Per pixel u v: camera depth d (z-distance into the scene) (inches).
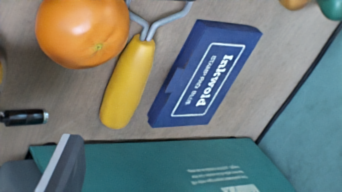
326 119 24.82
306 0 16.03
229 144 24.02
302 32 22.30
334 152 24.47
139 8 16.38
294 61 23.54
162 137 21.91
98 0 13.26
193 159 21.56
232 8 18.78
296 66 23.93
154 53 18.15
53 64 16.02
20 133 17.24
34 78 15.98
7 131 16.86
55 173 7.74
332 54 24.69
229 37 18.67
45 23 13.30
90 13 13.11
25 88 16.06
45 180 7.56
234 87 22.32
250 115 24.67
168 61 18.84
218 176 21.42
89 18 13.11
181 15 16.55
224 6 18.48
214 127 23.64
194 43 18.08
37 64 15.68
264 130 26.15
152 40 16.66
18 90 15.96
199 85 19.63
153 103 19.92
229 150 23.57
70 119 18.10
